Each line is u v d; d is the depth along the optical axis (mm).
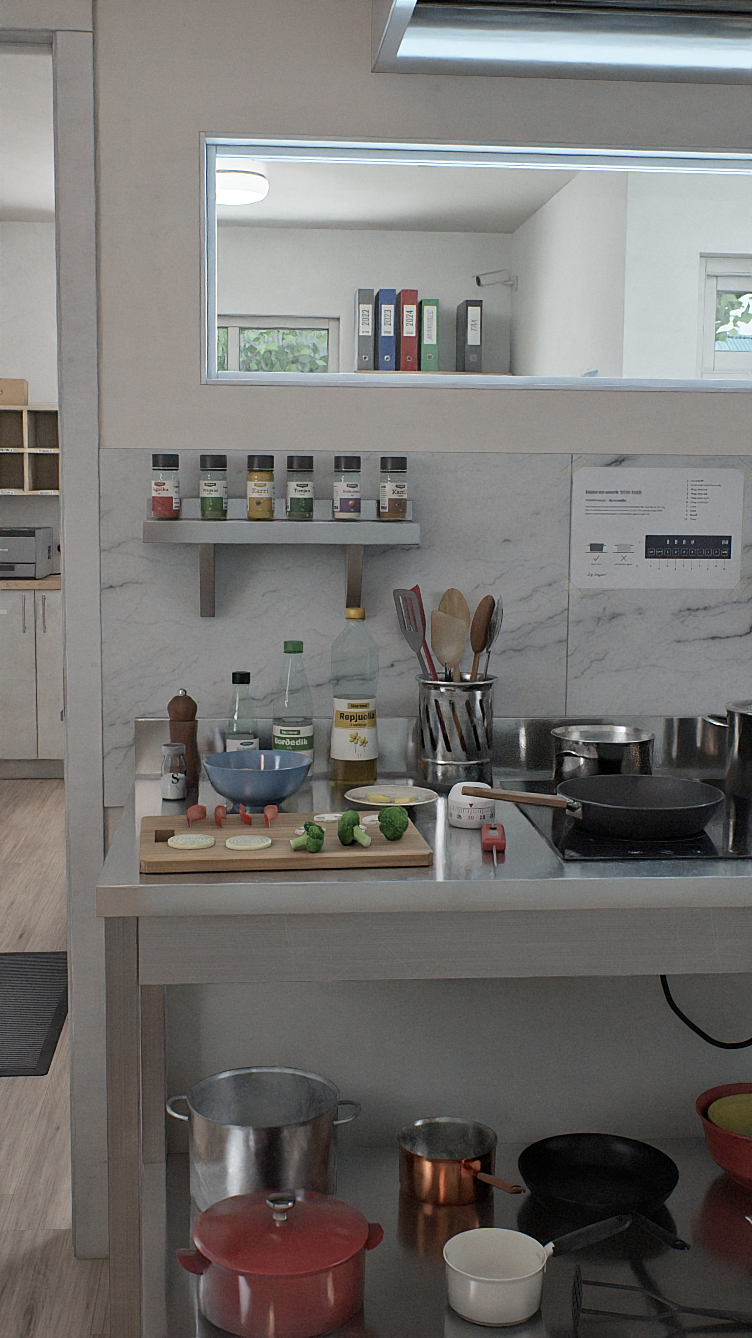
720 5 2344
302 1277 2036
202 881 1902
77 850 2577
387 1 2182
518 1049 2705
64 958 4319
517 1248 2208
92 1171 2651
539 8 2325
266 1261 2048
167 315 2490
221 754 2392
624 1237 2351
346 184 5985
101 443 2507
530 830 2196
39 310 6998
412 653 2588
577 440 2576
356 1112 2430
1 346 7004
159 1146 2588
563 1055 2714
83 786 2564
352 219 6795
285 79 2460
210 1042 2653
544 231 6375
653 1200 2373
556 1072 2717
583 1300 2169
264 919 1923
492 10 2319
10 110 4822
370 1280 2217
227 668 2563
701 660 2635
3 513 7100
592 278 5498
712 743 2632
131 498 2513
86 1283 2592
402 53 2385
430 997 2678
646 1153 2559
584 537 2587
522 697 2615
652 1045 2726
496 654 2601
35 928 4616
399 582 2571
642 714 2638
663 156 2566
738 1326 2106
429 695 2454
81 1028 2617
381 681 2590
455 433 2556
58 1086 3426
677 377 5090
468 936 1950
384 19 2229
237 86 2454
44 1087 3419
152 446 2515
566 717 2603
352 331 7136
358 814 2018
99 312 2480
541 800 2104
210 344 2547
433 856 2040
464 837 2149
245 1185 2351
